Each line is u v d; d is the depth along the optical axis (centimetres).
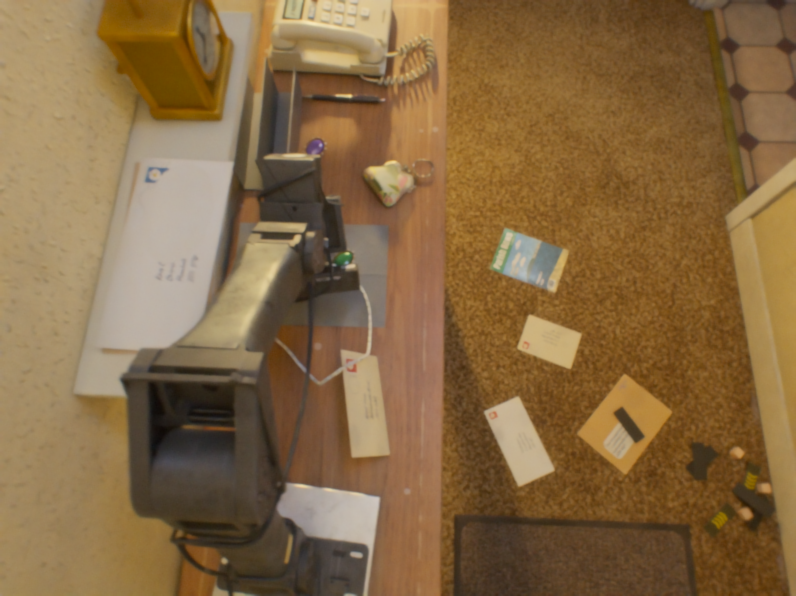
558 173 178.7
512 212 174.7
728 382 156.0
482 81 191.0
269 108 87.6
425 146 90.2
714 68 190.2
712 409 153.8
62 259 46.6
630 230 171.7
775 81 188.1
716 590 139.5
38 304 43.8
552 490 148.0
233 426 38.3
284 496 72.5
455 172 179.8
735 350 158.9
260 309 42.8
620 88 188.7
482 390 157.0
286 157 59.2
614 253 169.4
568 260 169.0
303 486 72.9
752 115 184.0
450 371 158.9
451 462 150.9
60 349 46.7
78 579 50.3
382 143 90.6
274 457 38.9
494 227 173.1
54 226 45.4
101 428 53.3
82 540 50.7
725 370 157.1
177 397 38.8
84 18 48.6
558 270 167.7
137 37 46.4
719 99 186.3
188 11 48.8
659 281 166.1
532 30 197.5
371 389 75.6
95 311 50.6
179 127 56.8
